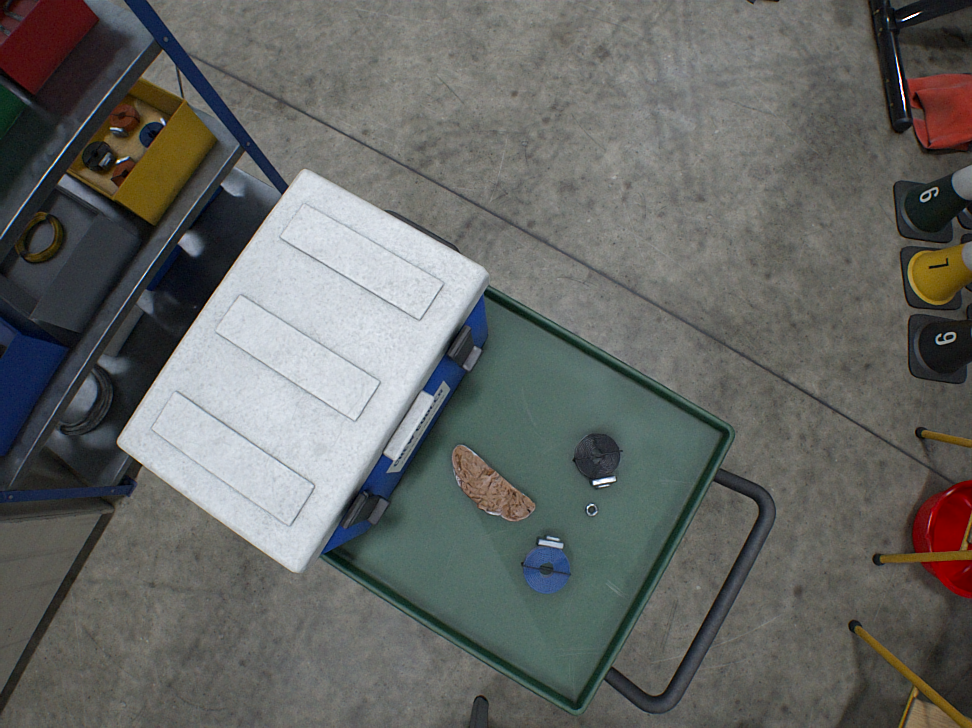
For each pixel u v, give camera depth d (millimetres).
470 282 676
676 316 1829
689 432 954
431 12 2061
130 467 1745
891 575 1667
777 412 1768
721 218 1894
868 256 1867
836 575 1670
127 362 1689
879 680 1606
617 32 2039
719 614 802
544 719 1601
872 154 1943
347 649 1641
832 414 1765
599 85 1994
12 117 952
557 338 985
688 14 2057
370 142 1955
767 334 1816
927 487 1717
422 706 1609
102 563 1687
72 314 1239
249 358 661
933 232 1860
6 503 1337
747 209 1900
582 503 933
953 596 1649
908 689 1597
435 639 1647
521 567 914
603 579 910
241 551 1696
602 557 916
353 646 1643
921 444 1744
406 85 1998
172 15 2080
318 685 1621
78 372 1276
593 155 1940
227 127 1306
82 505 1597
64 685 1612
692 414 956
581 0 2069
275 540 621
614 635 890
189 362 660
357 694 1616
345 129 1966
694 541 1696
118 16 1004
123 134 1377
